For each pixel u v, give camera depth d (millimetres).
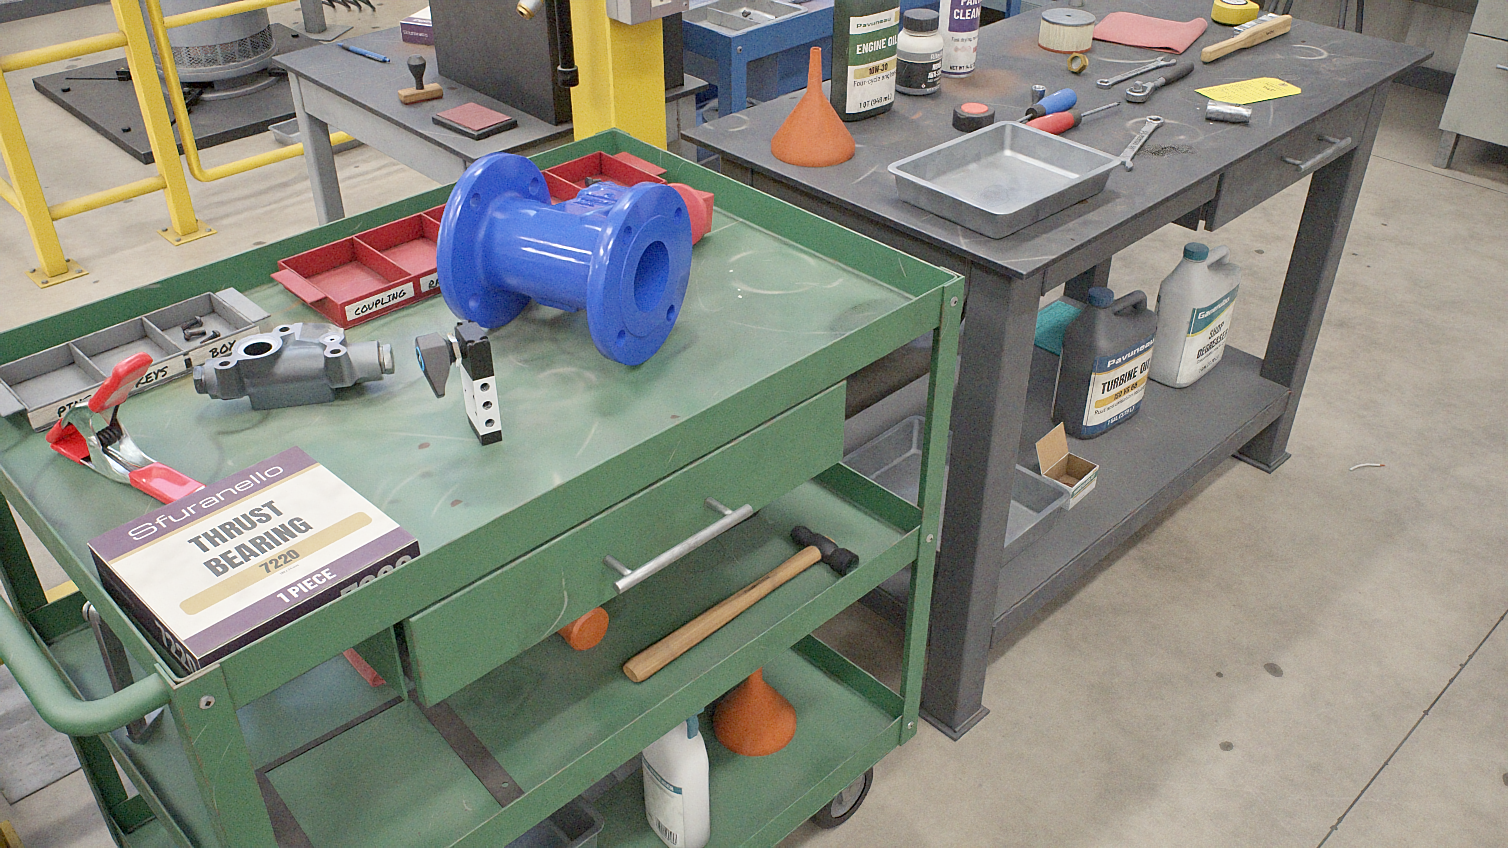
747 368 1371
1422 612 2304
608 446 1252
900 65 2004
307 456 1160
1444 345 3074
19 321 3150
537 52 1921
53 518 1157
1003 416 1729
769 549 1654
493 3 1955
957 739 2051
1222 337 2565
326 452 1242
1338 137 2160
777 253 1594
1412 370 2980
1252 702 2123
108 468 1189
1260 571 2395
